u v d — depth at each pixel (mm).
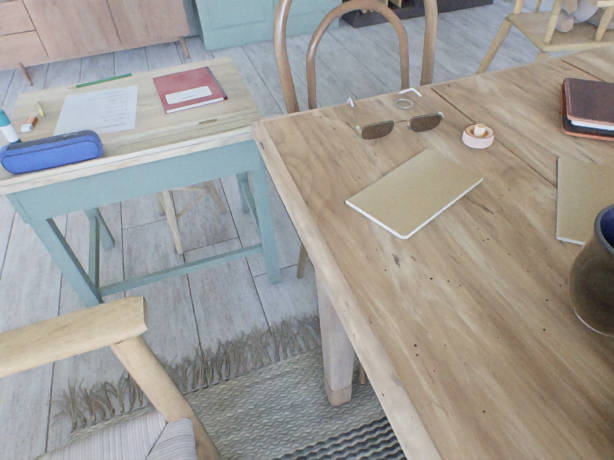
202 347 1258
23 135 1033
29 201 944
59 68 2764
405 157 581
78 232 1640
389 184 534
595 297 346
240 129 985
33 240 1619
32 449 1074
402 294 418
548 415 330
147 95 1154
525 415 330
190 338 1282
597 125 595
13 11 2281
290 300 1365
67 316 495
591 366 356
